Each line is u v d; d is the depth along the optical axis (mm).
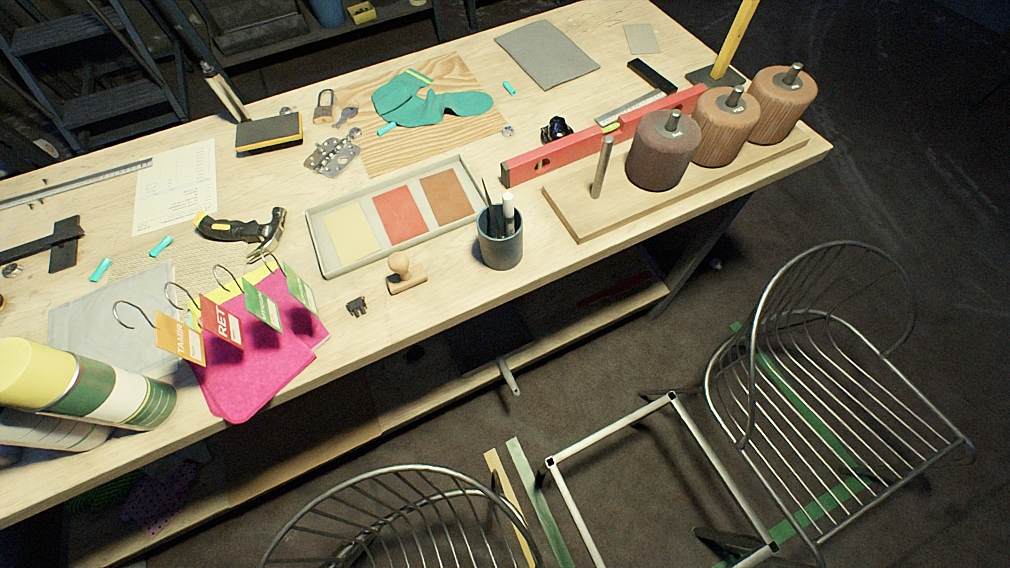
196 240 709
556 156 728
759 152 732
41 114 2284
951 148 1902
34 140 2177
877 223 1710
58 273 686
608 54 929
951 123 1982
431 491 1277
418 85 879
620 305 1303
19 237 728
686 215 711
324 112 841
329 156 781
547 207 716
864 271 1601
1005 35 2232
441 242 687
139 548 1022
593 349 1486
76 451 533
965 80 2132
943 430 1308
